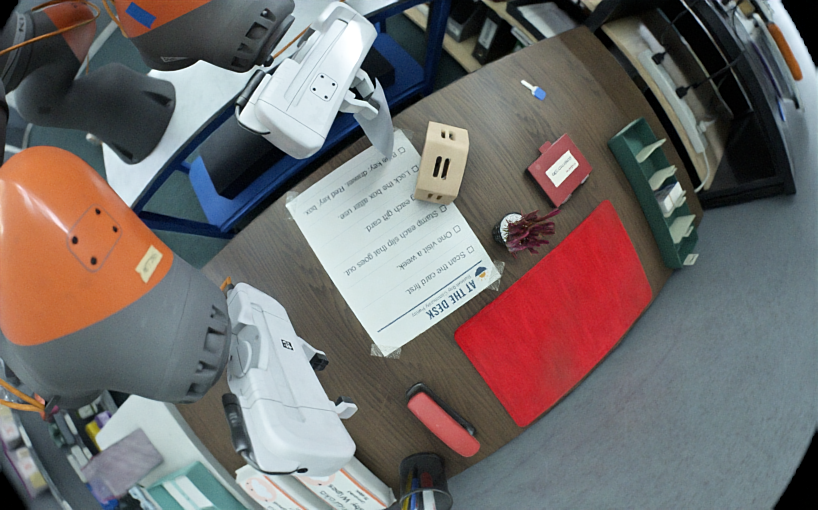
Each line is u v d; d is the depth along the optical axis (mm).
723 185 362
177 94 477
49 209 54
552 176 406
